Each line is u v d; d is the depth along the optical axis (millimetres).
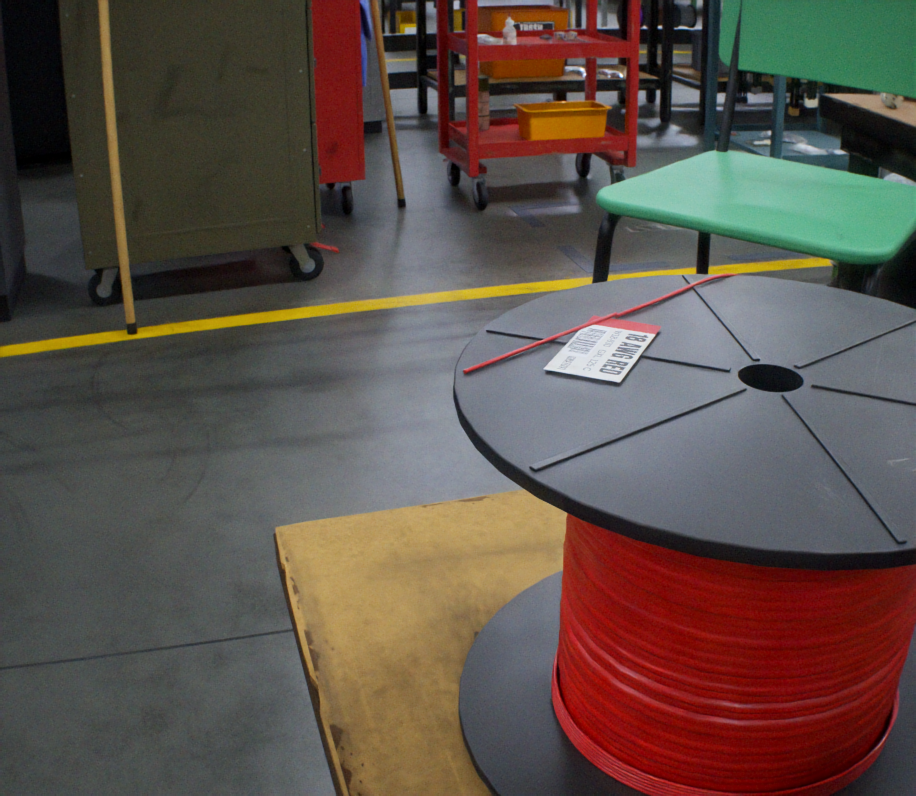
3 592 1715
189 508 1971
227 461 2133
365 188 4033
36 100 4473
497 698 585
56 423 2290
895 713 538
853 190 1463
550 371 509
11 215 2970
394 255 3289
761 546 373
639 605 479
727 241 3419
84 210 2770
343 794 532
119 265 2864
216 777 1351
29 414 2332
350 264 3219
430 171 4260
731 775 491
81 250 3441
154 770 1357
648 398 482
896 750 530
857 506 395
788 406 473
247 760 1383
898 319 571
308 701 1495
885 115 1713
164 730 1430
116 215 2640
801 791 494
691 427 456
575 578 523
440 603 679
